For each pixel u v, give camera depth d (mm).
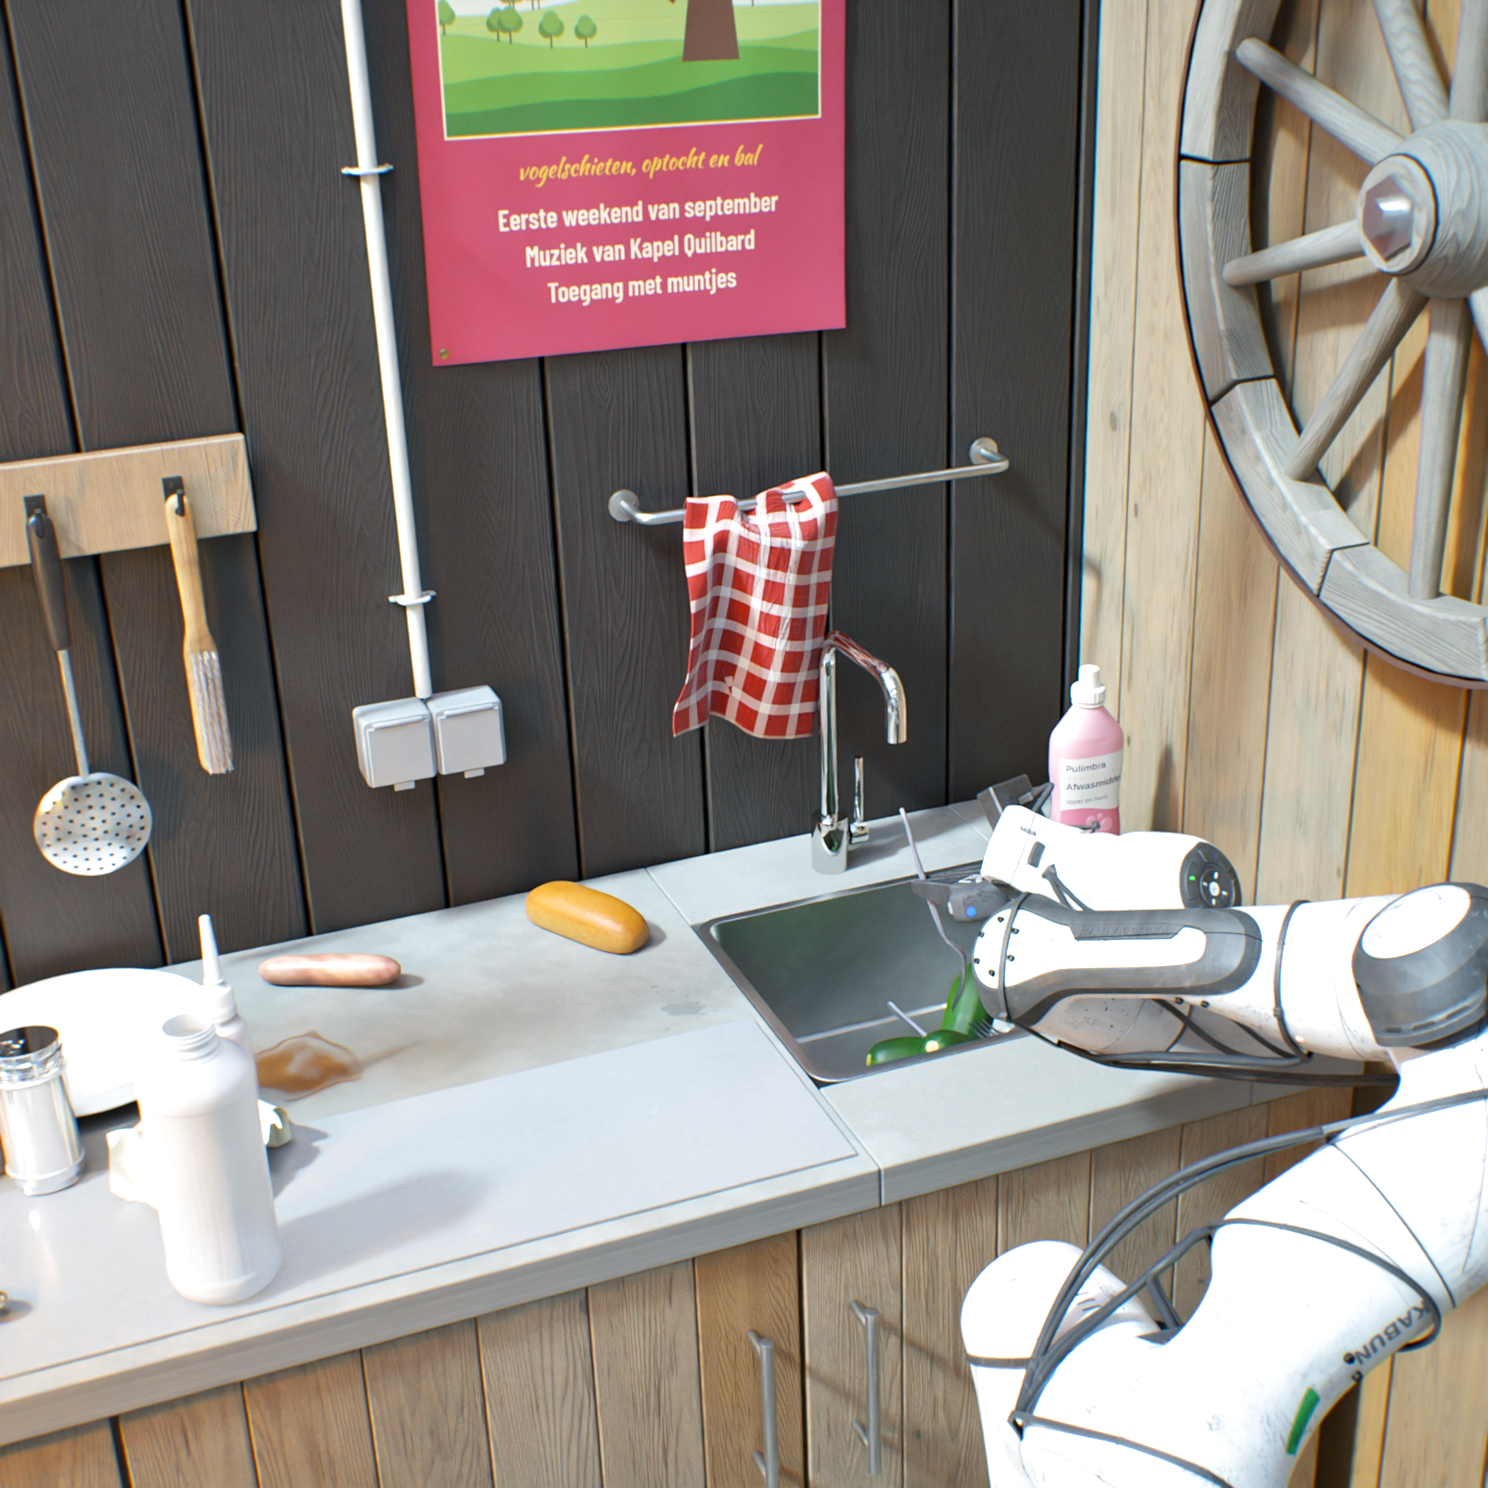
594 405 1984
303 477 1906
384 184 1837
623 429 2004
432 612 2001
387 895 2094
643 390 1997
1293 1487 2026
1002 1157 1716
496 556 2004
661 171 1920
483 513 1983
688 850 2206
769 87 1927
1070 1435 1096
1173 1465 1052
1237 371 1810
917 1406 1797
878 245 2031
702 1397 1705
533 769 2103
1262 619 1951
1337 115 1627
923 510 2158
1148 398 2072
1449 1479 1913
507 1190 1657
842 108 1963
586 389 1976
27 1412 1466
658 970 1983
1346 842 1892
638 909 2100
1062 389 2167
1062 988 1488
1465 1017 1156
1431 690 1734
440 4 1794
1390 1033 1185
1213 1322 1100
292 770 2009
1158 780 2187
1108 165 2065
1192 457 2015
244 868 2026
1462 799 1722
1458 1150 1112
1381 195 1508
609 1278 1612
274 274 1830
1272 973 1382
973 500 2176
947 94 2000
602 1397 1664
